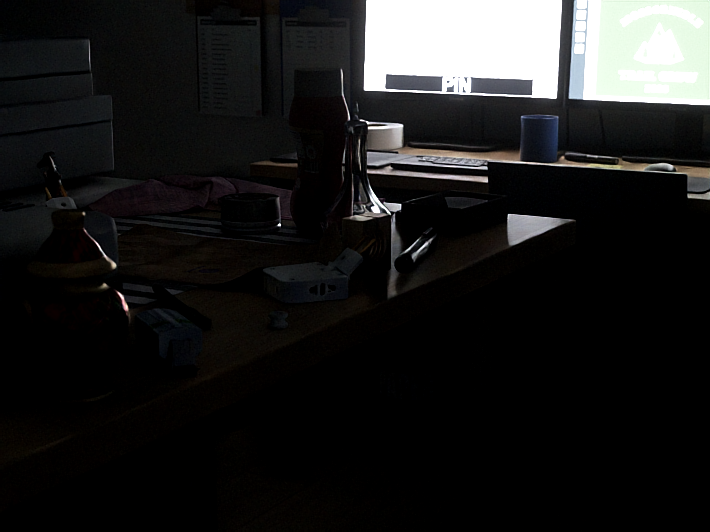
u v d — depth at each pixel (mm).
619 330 2747
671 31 2978
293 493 3069
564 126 3355
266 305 1160
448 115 3512
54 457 820
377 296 1192
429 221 1491
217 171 3925
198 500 991
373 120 3628
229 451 3343
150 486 938
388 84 3351
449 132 3519
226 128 3880
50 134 1762
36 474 807
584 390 3461
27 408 884
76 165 1811
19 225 943
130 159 4083
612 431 3437
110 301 885
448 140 3322
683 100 2982
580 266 3402
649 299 2993
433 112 3532
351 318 1124
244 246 1404
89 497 882
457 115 3499
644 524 2887
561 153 3141
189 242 1429
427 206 1489
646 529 2861
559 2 3101
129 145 4075
